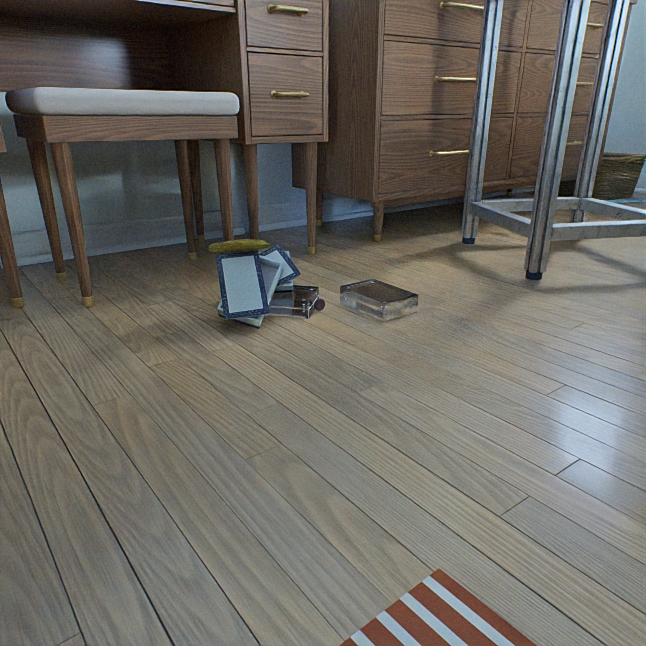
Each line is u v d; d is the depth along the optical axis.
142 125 1.162
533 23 1.915
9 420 0.778
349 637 0.459
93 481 0.649
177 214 1.805
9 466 0.678
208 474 0.661
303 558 0.537
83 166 1.592
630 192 2.712
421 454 0.698
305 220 2.100
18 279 1.200
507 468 0.672
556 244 1.786
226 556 0.540
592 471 0.668
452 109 1.798
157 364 0.946
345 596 0.496
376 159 1.662
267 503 0.612
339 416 0.784
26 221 1.545
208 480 0.650
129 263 1.569
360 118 1.666
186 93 1.197
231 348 1.009
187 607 0.486
